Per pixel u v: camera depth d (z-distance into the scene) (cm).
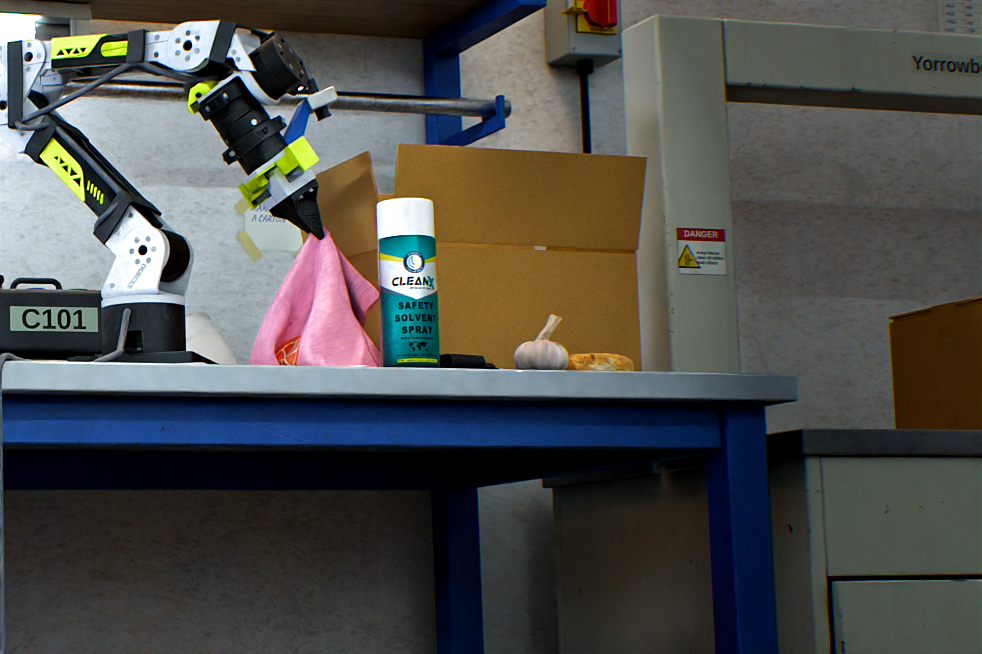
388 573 321.4
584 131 334.8
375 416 239.2
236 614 314.4
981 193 356.8
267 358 247.6
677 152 291.2
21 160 313.6
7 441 227.8
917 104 307.5
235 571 315.1
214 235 320.2
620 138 340.1
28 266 312.1
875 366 347.7
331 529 319.8
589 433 245.9
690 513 284.6
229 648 313.5
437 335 242.7
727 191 292.6
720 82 294.2
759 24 296.9
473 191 258.3
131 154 318.2
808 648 260.5
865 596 259.6
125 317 249.1
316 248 251.2
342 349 246.3
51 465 301.8
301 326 251.0
